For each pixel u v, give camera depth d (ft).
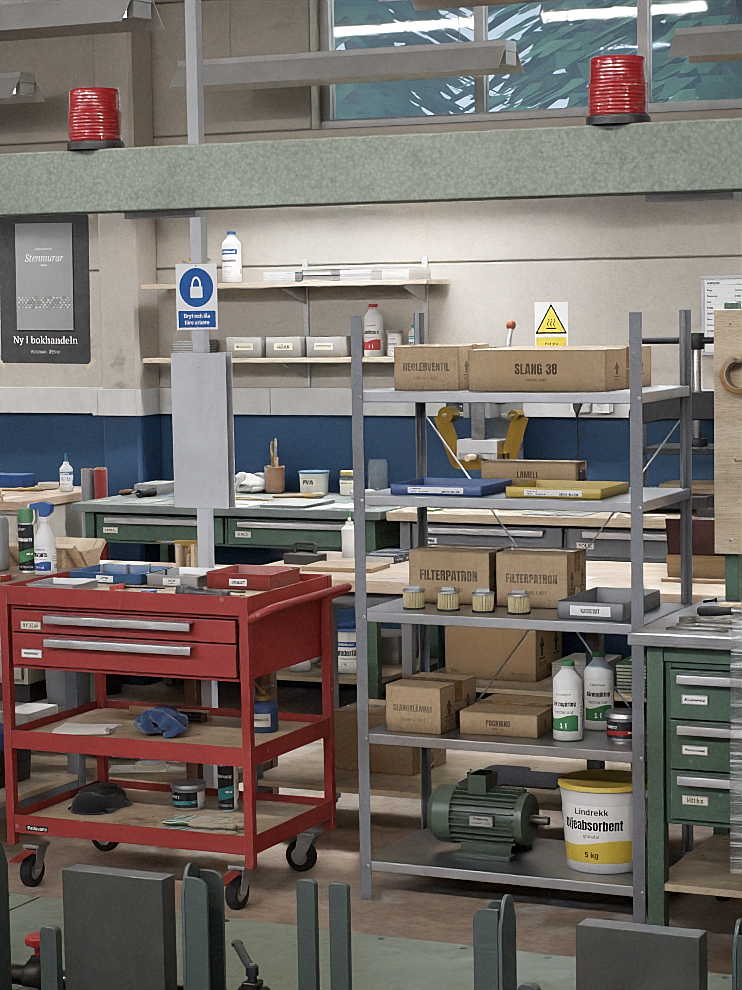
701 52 28.955
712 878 20.490
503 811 22.321
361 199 8.574
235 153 8.781
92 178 9.059
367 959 10.245
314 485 33.121
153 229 34.787
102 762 24.661
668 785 20.291
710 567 23.341
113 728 23.399
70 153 9.091
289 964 10.190
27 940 9.512
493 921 8.174
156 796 24.226
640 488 20.892
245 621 21.798
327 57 31.388
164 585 23.306
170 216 9.126
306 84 32.260
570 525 29.553
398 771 25.081
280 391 33.997
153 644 22.184
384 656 32.475
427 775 23.692
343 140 8.584
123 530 32.559
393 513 30.601
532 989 7.640
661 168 8.074
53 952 8.444
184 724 23.226
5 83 33.543
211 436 24.481
